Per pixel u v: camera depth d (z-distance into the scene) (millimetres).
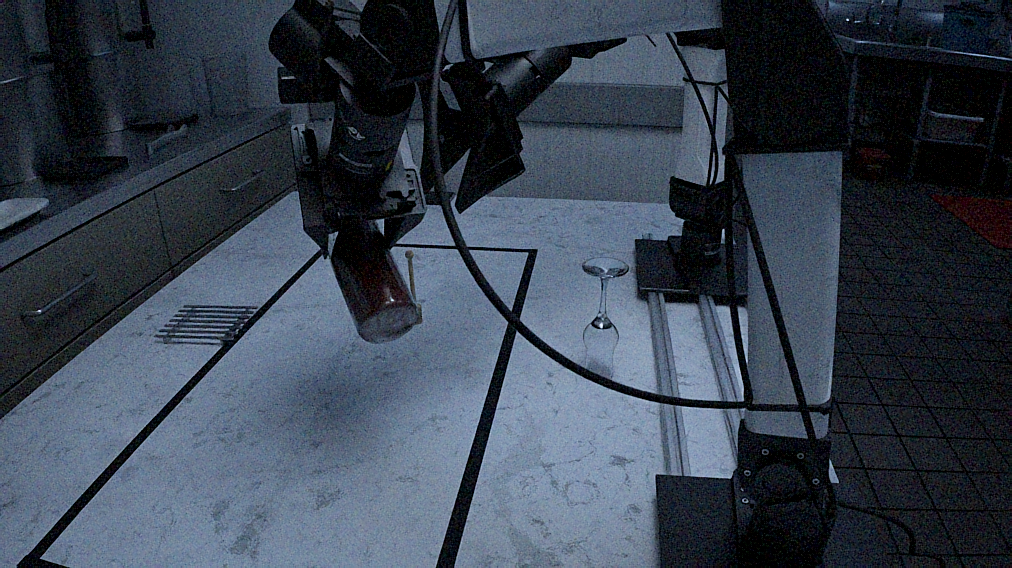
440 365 814
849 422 1836
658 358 786
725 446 664
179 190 1210
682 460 617
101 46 1357
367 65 427
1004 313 2362
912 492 1554
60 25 1304
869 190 3916
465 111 677
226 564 525
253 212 1499
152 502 588
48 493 589
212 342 866
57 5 1283
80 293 967
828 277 367
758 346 404
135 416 712
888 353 2175
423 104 650
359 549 546
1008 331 2284
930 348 2194
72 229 956
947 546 1378
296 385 774
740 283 957
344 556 539
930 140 3886
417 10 403
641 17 353
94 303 1000
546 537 559
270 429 697
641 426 699
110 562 517
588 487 615
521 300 971
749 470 434
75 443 662
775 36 308
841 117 320
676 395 715
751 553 479
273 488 613
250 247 1175
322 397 752
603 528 567
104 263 1019
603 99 1516
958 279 2719
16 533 536
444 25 351
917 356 2149
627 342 859
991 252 3008
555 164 1625
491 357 830
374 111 458
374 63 424
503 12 386
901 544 1401
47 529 545
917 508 1501
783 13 302
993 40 4030
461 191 624
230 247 1177
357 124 468
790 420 405
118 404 732
